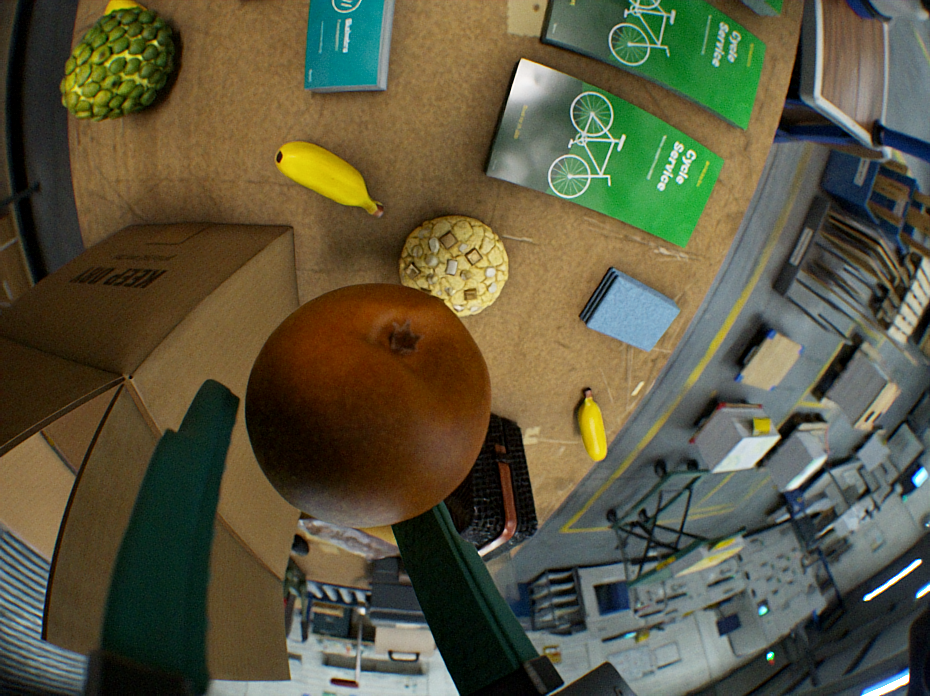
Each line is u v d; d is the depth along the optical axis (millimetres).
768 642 2408
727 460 1563
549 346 369
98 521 65
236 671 120
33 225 806
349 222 278
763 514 3727
